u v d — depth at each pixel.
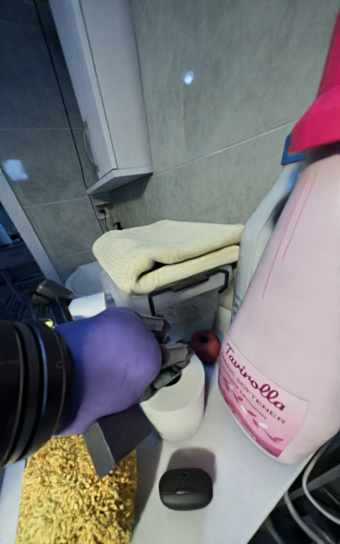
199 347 0.320
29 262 2.603
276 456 0.204
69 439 0.168
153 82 0.442
